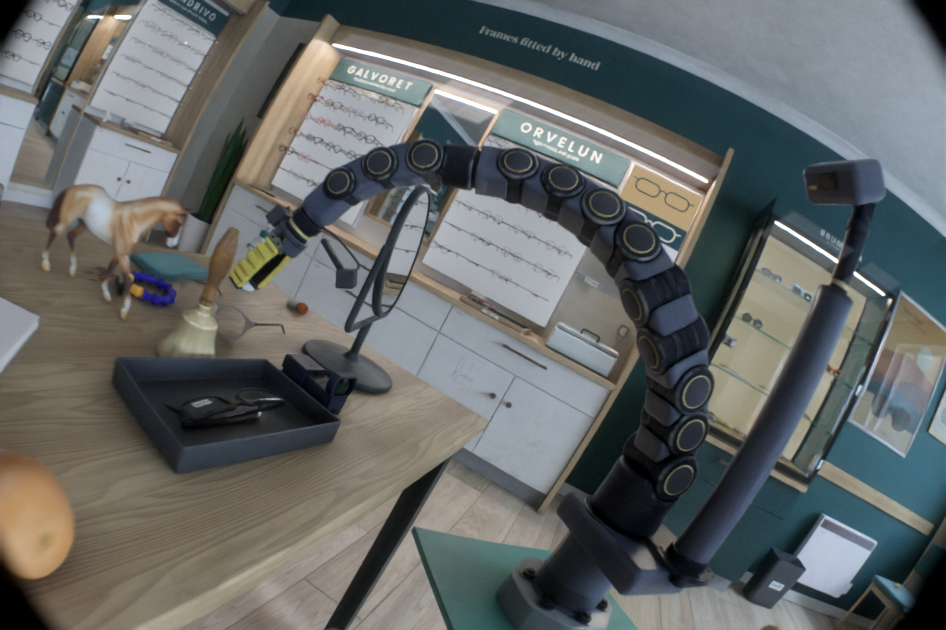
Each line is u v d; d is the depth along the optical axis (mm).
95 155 2313
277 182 3224
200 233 3082
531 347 2332
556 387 2289
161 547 226
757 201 2387
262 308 792
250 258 571
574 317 2658
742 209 2414
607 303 2609
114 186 2581
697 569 456
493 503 2162
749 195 2402
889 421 2041
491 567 648
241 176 2954
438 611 1249
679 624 1609
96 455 257
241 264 571
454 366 2437
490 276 2750
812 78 1855
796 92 2076
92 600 151
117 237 436
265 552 282
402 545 1521
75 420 270
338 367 678
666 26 2273
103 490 233
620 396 2576
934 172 1643
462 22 2951
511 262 2720
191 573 222
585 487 2601
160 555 219
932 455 1888
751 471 451
